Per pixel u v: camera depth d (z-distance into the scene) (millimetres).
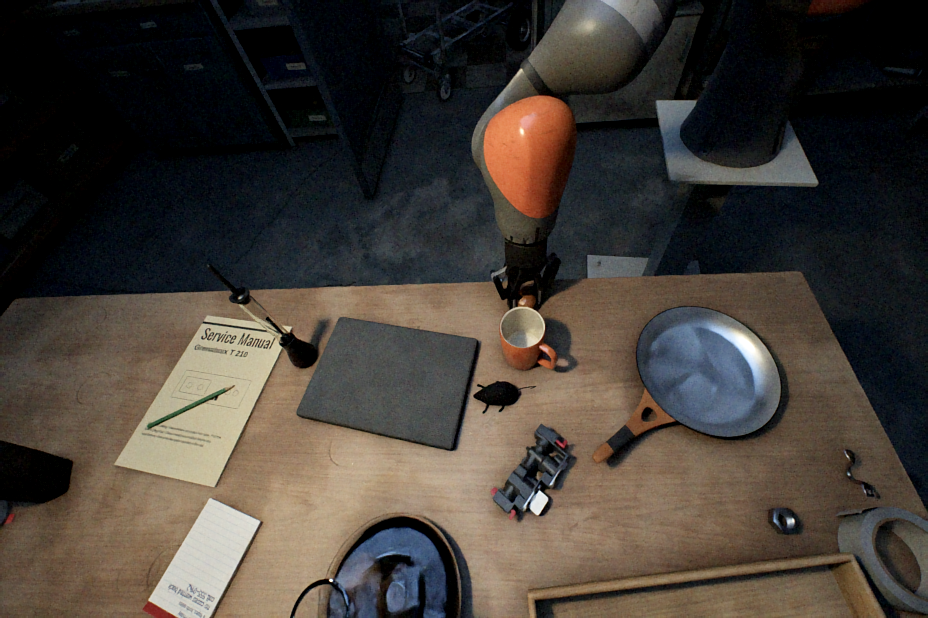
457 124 2494
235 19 1982
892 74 2051
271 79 2230
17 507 655
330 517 603
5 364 817
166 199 2355
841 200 1870
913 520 498
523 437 641
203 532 601
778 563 479
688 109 1073
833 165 1998
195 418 705
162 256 2094
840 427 605
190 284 1967
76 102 2713
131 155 2649
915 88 2267
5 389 784
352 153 1929
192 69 2082
